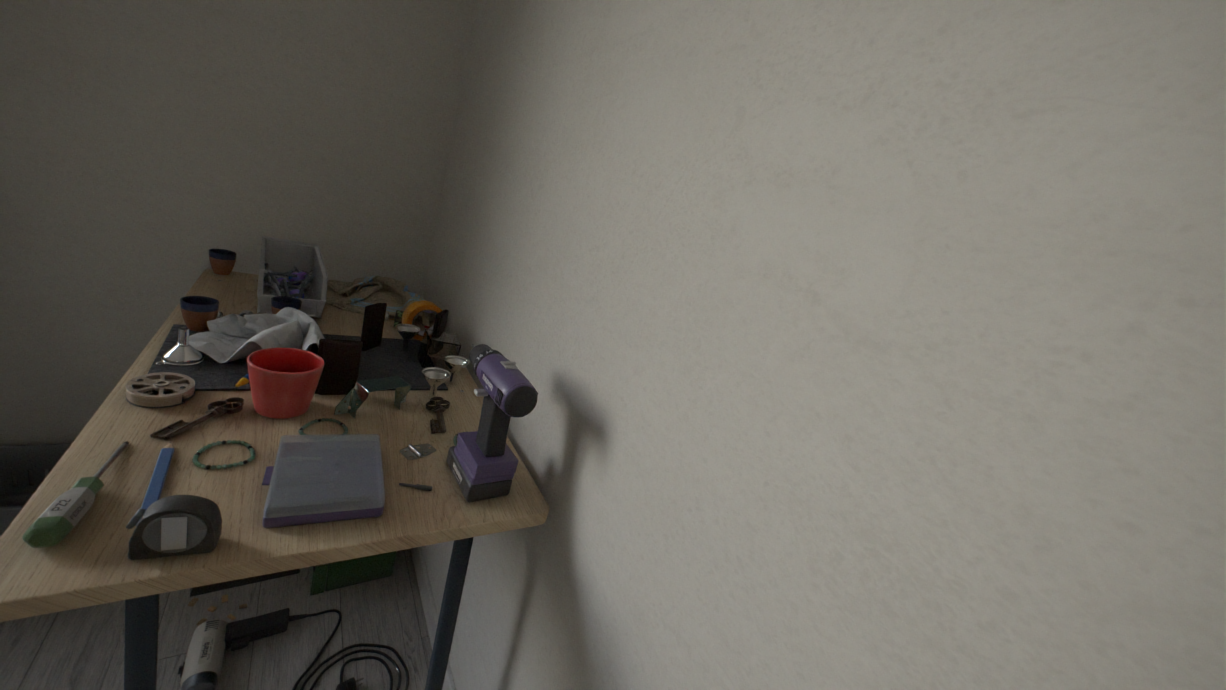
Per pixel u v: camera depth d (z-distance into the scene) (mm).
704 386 521
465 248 1342
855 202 394
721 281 513
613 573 632
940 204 341
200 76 1210
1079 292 276
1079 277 277
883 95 382
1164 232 251
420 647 1252
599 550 664
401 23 1389
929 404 336
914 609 333
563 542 749
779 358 443
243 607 1209
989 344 310
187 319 917
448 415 930
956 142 336
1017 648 286
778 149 464
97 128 1150
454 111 1557
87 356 1306
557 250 852
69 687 958
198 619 1153
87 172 1170
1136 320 256
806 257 428
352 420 816
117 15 1098
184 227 1309
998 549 297
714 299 519
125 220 1240
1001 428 301
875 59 390
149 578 461
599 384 699
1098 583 260
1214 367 233
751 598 447
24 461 1294
